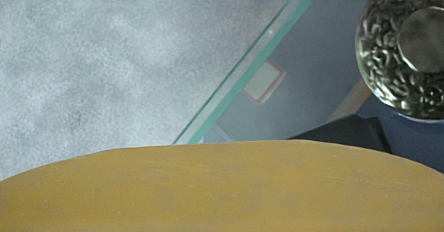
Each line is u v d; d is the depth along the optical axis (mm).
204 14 1624
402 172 151
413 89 554
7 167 1684
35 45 1690
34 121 1679
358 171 152
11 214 148
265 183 150
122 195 150
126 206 148
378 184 149
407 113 561
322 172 152
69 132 1662
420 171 151
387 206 145
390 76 558
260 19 1602
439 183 148
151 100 1633
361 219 141
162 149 162
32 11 1696
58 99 1672
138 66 1643
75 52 1671
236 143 163
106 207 148
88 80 1662
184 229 141
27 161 1676
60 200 150
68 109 1666
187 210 147
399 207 144
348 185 149
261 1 1604
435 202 145
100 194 150
